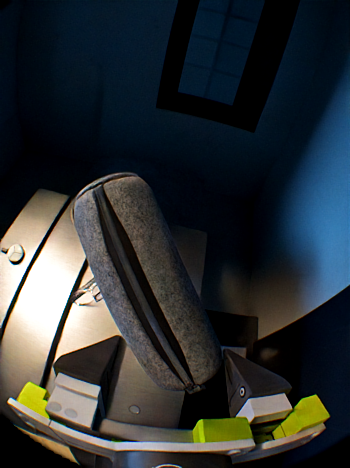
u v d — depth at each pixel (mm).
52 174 1071
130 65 771
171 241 141
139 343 114
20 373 222
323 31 516
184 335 116
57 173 1080
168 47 716
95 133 1029
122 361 332
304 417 59
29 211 482
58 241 451
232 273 952
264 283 799
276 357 490
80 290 356
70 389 65
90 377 75
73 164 1134
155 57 740
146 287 117
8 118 868
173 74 801
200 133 969
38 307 335
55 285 379
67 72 790
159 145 1041
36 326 306
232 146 990
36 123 1000
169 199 811
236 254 1009
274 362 487
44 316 327
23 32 572
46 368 269
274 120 863
